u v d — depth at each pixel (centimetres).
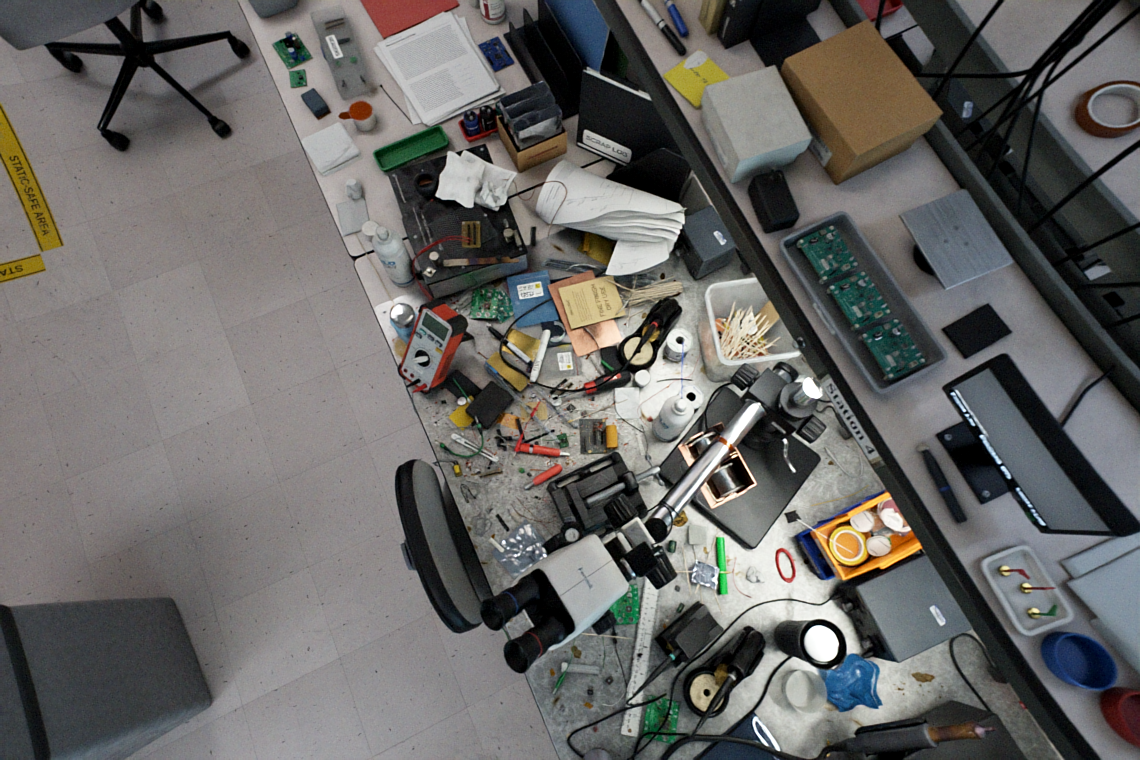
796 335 97.5
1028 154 94.1
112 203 253.2
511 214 152.6
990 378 71.4
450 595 124.9
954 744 117.8
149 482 223.8
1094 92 99.5
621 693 131.8
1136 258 93.2
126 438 228.0
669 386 150.1
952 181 97.0
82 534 218.9
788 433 123.4
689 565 138.8
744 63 102.6
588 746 129.1
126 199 253.8
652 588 137.1
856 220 95.1
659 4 105.6
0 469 224.8
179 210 252.9
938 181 97.0
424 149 166.8
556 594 98.9
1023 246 91.7
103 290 243.2
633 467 144.6
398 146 166.1
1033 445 70.2
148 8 271.9
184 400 232.0
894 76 92.9
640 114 149.2
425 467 139.6
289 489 223.6
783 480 141.6
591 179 153.3
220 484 223.8
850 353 87.2
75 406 230.9
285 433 229.0
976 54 101.5
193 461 225.9
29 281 243.7
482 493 142.6
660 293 154.5
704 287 157.2
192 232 250.4
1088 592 80.1
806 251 91.7
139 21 261.8
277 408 231.5
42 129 261.1
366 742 202.2
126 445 227.3
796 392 113.5
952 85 149.8
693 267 154.4
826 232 92.2
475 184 152.4
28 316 240.0
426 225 151.5
